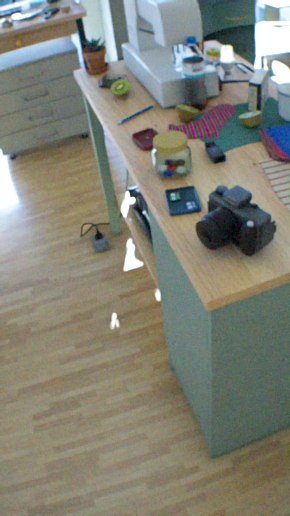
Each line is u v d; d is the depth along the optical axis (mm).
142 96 1356
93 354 1621
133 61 1416
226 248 863
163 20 1129
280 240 860
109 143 2617
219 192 847
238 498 1191
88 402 1485
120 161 2468
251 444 1309
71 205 2246
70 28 2182
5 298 1861
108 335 1674
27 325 1748
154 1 1142
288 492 1179
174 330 1245
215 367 947
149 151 1129
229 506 1178
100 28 3028
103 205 2214
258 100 1181
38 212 2240
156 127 1210
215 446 1236
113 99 1364
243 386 1045
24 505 1238
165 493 1233
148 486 1255
